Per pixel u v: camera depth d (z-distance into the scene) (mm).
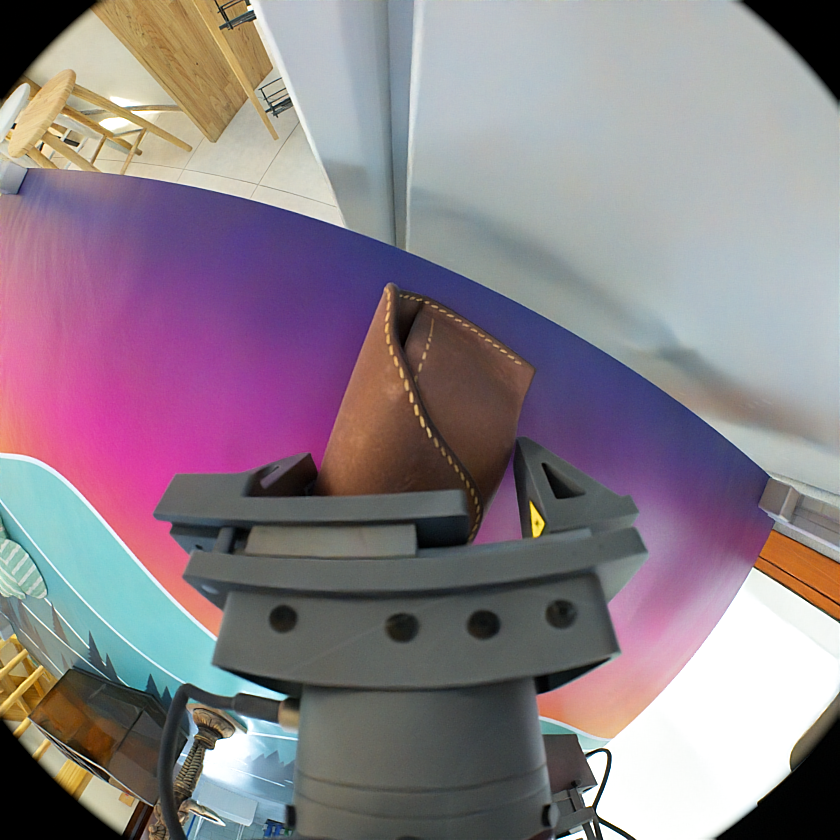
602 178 91
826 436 126
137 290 139
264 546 68
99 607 163
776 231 57
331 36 62
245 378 149
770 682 163
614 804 214
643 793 195
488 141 100
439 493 75
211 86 658
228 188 919
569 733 204
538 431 160
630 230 111
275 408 152
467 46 57
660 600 183
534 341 154
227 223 138
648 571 178
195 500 76
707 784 130
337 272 145
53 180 116
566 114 71
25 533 151
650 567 177
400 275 147
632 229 109
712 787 120
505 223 160
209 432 152
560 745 187
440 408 112
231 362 148
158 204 132
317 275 145
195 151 879
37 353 136
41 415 142
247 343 147
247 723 183
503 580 56
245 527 73
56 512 151
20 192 110
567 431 161
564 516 93
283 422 153
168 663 172
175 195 133
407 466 108
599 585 57
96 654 171
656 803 164
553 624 50
